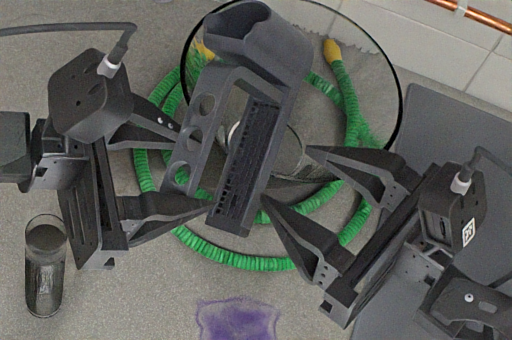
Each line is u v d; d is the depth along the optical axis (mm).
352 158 697
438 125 1135
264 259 1044
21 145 620
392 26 1116
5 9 1161
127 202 645
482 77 1133
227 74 674
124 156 1096
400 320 1041
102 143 658
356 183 717
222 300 1040
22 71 1129
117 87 561
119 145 708
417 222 648
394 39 1137
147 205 643
